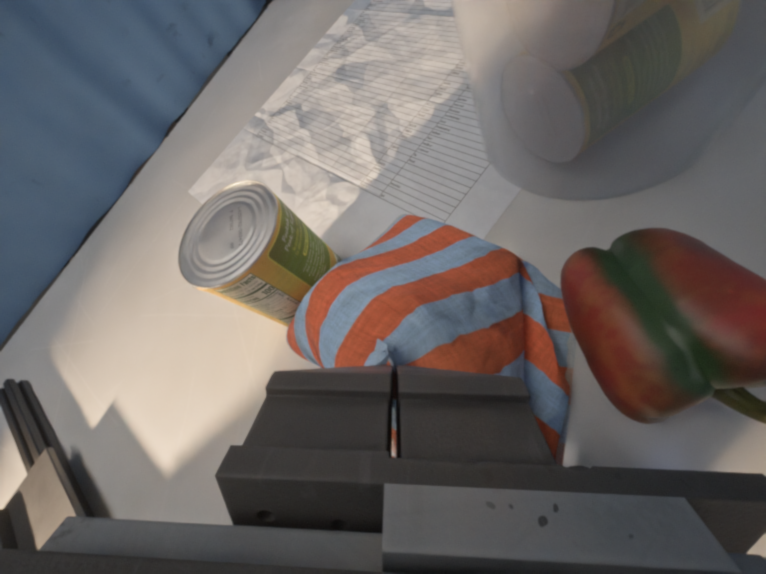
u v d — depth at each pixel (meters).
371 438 0.056
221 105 0.482
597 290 0.150
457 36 0.344
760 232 0.184
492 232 0.244
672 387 0.125
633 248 0.150
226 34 0.532
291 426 0.058
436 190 0.278
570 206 0.230
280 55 0.473
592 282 0.153
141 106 0.481
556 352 0.197
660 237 0.146
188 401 0.290
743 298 0.118
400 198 0.289
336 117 0.368
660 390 0.128
